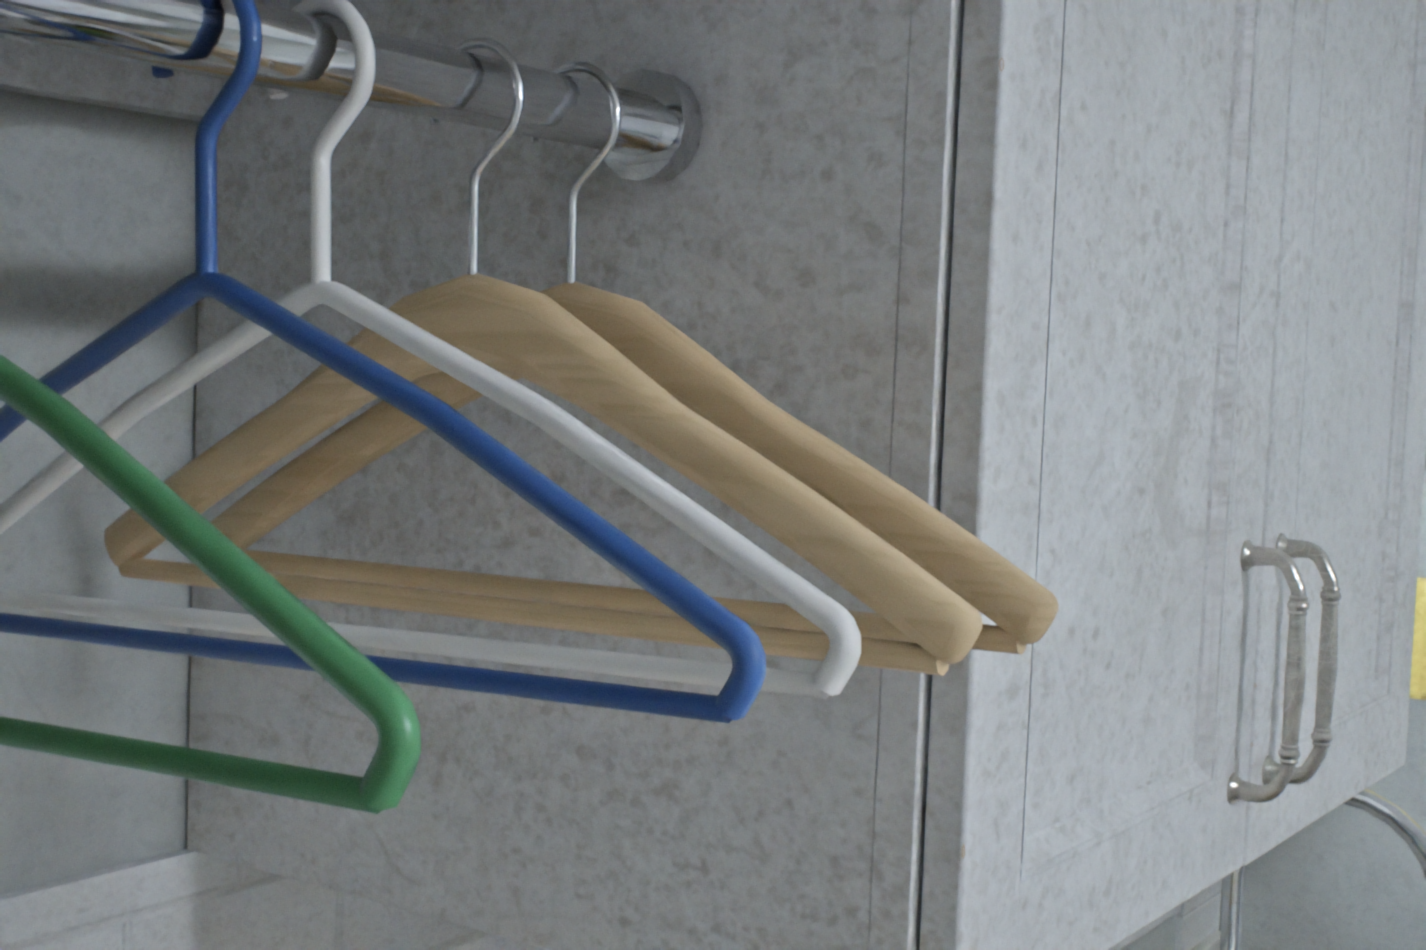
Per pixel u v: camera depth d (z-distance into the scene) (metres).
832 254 0.752
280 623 0.387
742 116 0.775
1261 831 1.051
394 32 0.886
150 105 0.918
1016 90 0.721
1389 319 1.234
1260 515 1.009
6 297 0.881
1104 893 0.858
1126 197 0.842
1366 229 1.173
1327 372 1.124
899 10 0.731
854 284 0.747
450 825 0.883
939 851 0.736
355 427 0.816
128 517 0.814
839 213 0.750
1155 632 0.912
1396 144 1.218
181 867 0.983
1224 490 0.965
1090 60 0.798
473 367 0.595
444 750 0.883
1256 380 0.988
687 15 0.789
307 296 0.636
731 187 0.779
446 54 0.671
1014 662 0.757
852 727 0.754
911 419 0.733
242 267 0.952
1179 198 0.897
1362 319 1.180
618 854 0.825
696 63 0.787
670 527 0.803
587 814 0.835
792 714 0.770
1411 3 1.224
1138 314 0.864
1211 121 0.927
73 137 0.906
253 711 0.959
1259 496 1.006
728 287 0.782
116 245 0.931
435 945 1.155
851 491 0.673
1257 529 1.007
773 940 0.780
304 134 0.923
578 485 0.831
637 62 0.805
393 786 0.372
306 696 0.936
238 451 0.771
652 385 0.654
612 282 0.816
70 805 0.931
